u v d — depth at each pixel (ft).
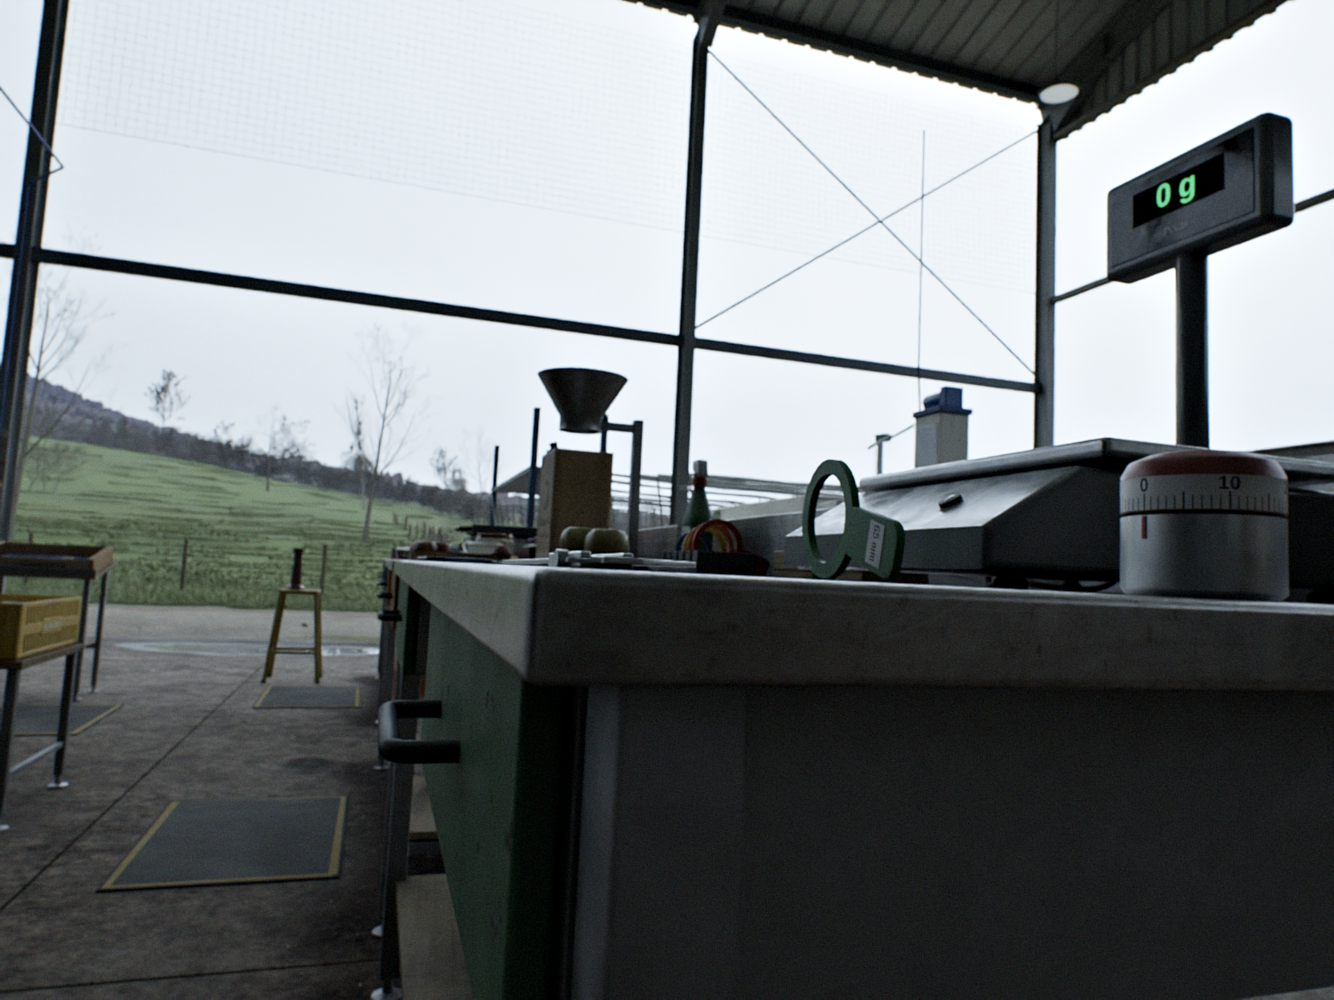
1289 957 1.269
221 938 6.786
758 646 0.784
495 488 22.325
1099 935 1.169
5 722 9.097
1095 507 1.940
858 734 1.079
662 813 0.814
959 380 38.895
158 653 24.990
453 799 1.572
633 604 0.751
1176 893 1.214
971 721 1.130
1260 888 1.261
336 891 7.851
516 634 0.777
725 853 0.830
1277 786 1.285
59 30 29.082
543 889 0.961
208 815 9.846
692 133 35.967
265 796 10.811
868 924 1.065
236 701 17.587
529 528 12.186
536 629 0.726
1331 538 2.160
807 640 0.799
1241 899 1.249
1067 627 0.890
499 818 1.050
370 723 15.928
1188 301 2.694
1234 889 1.246
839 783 1.066
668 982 0.804
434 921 5.353
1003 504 1.937
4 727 9.092
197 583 70.664
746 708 0.849
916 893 1.089
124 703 16.758
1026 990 1.128
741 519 6.489
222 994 5.929
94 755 12.497
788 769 1.047
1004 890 1.128
